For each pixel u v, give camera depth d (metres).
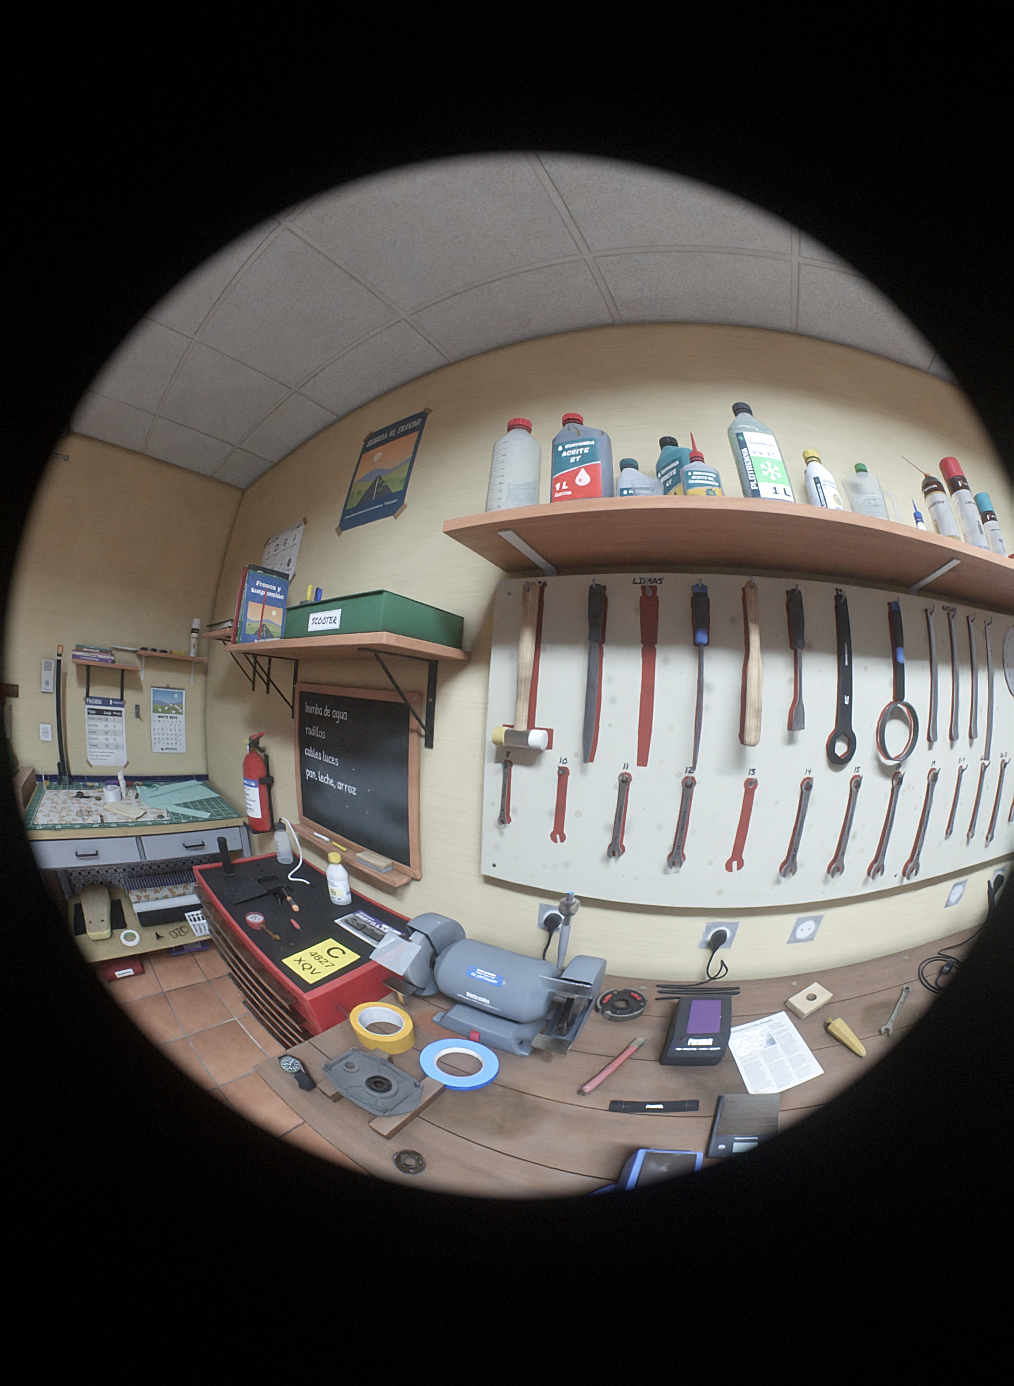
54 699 0.551
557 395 0.814
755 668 0.533
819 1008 0.293
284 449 1.373
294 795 1.111
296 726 1.087
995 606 0.269
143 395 0.481
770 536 0.468
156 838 0.777
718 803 0.581
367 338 0.783
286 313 0.519
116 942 0.398
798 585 0.542
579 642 0.708
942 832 0.314
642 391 0.719
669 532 0.538
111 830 0.559
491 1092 0.268
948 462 0.226
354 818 0.962
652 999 0.515
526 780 0.729
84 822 0.453
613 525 0.544
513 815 0.734
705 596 0.595
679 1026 0.364
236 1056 0.401
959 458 0.276
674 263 0.416
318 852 1.050
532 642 0.712
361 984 0.519
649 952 0.625
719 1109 0.154
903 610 0.426
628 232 0.339
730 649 0.596
